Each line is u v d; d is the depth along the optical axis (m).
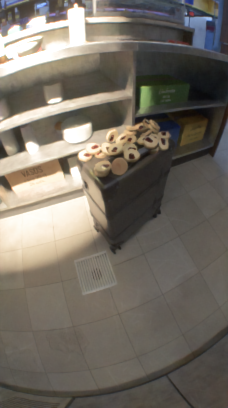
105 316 0.574
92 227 0.944
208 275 0.694
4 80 0.939
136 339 0.485
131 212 0.671
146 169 0.567
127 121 0.923
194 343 0.429
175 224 0.950
